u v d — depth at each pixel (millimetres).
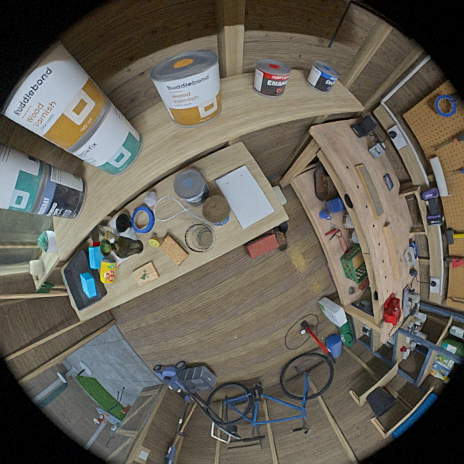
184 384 956
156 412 802
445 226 308
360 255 1124
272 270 1442
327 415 538
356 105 238
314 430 442
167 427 682
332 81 189
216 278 1438
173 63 117
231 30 110
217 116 227
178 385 1077
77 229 220
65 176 158
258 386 1139
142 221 562
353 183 592
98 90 82
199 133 228
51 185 125
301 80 239
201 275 1440
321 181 1120
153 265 544
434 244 401
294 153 1044
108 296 545
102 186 224
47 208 131
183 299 1426
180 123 217
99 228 474
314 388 987
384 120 457
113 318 1403
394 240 540
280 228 1417
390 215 586
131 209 565
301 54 208
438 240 363
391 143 531
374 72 230
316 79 204
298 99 234
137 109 243
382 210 566
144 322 1407
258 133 636
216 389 1277
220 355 1391
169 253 527
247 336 1406
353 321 1303
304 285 1433
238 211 546
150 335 1399
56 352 406
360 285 1147
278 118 230
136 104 228
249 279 1438
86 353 1345
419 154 359
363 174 575
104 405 1143
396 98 293
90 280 457
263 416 876
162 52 131
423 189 409
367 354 977
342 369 1038
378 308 666
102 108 102
